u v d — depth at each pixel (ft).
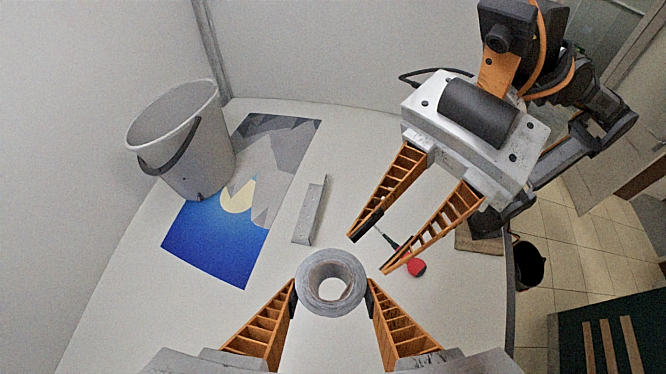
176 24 1.636
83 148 1.120
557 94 0.449
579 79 0.395
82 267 1.165
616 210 4.432
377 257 1.528
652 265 2.978
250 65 2.433
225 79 2.624
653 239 3.449
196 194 1.750
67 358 0.846
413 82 0.672
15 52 0.490
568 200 4.944
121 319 1.152
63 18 0.665
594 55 10.907
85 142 1.128
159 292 1.339
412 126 0.584
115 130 1.399
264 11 1.824
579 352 1.984
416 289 1.366
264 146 2.224
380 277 1.439
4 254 0.577
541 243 4.252
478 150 0.430
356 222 0.529
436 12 1.442
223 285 1.416
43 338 0.739
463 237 1.528
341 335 1.218
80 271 1.142
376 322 0.363
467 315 1.204
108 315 1.150
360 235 0.542
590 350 1.794
